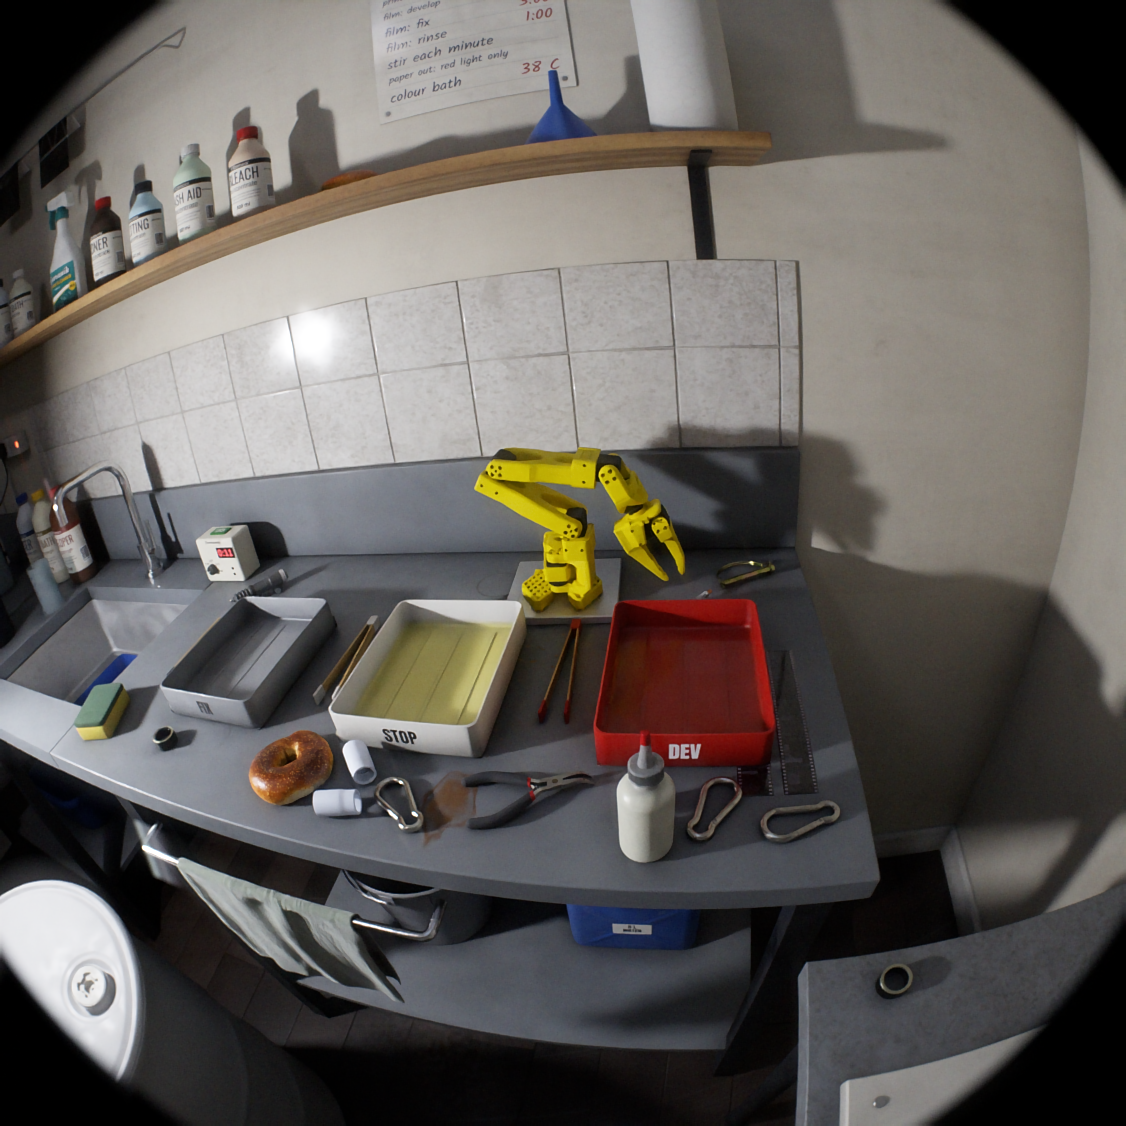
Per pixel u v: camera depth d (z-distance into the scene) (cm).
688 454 88.9
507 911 111.3
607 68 64.9
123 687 72.7
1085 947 31.9
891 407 81.0
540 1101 86.0
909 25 49.7
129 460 110.1
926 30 49.2
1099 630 69.5
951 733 107.1
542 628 81.7
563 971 97.4
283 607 87.6
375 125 73.2
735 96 63.8
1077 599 77.3
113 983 47.1
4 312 87.0
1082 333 65.7
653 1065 91.5
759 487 89.2
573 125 61.4
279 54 66.9
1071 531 79.4
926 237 67.3
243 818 54.7
